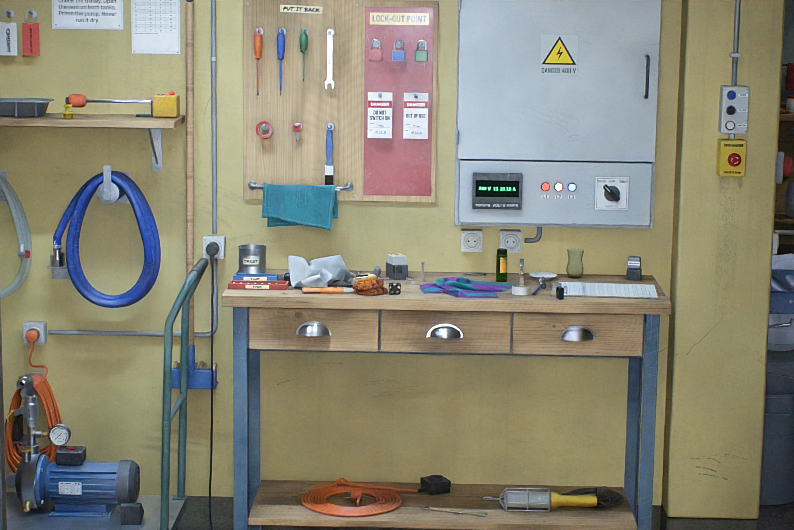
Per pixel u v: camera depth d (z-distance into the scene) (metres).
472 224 5.235
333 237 5.405
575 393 5.471
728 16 5.127
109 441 5.539
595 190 5.188
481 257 5.404
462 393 5.481
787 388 6.124
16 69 5.341
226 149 5.367
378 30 5.275
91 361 5.495
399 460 5.525
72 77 5.341
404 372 5.474
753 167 5.202
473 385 5.476
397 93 5.307
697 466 5.367
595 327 5.003
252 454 5.497
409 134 5.297
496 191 5.185
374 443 5.517
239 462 5.101
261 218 5.401
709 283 5.267
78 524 5.162
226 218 5.404
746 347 5.298
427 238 5.398
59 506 5.252
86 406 5.521
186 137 5.305
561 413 5.484
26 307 5.471
